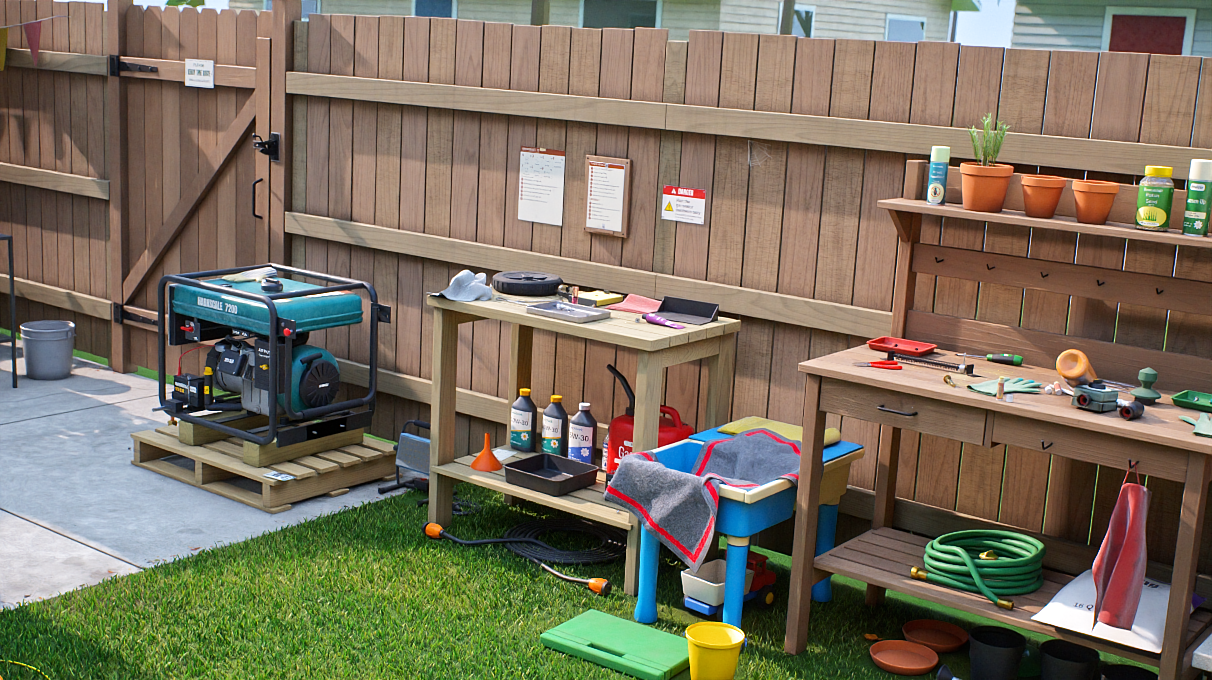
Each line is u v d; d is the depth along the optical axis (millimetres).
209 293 5540
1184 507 3566
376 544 5011
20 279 7723
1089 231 4002
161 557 4824
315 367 5531
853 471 4845
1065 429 3732
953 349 4458
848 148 4702
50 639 4123
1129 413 3742
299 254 6382
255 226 6541
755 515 4239
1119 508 3638
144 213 7024
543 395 5630
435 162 5818
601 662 4164
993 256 4341
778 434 4666
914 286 4548
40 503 5286
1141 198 3953
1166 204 3929
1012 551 4334
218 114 6592
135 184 7038
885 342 4489
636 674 4099
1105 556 3621
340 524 5212
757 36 4851
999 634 4219
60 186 7358
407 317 6026
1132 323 4221
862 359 4251
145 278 7061
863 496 4788
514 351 5437
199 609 4421
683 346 4700
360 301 5649
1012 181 4300
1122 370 4152
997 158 4362
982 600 4064
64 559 4761
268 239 6438
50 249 7557
